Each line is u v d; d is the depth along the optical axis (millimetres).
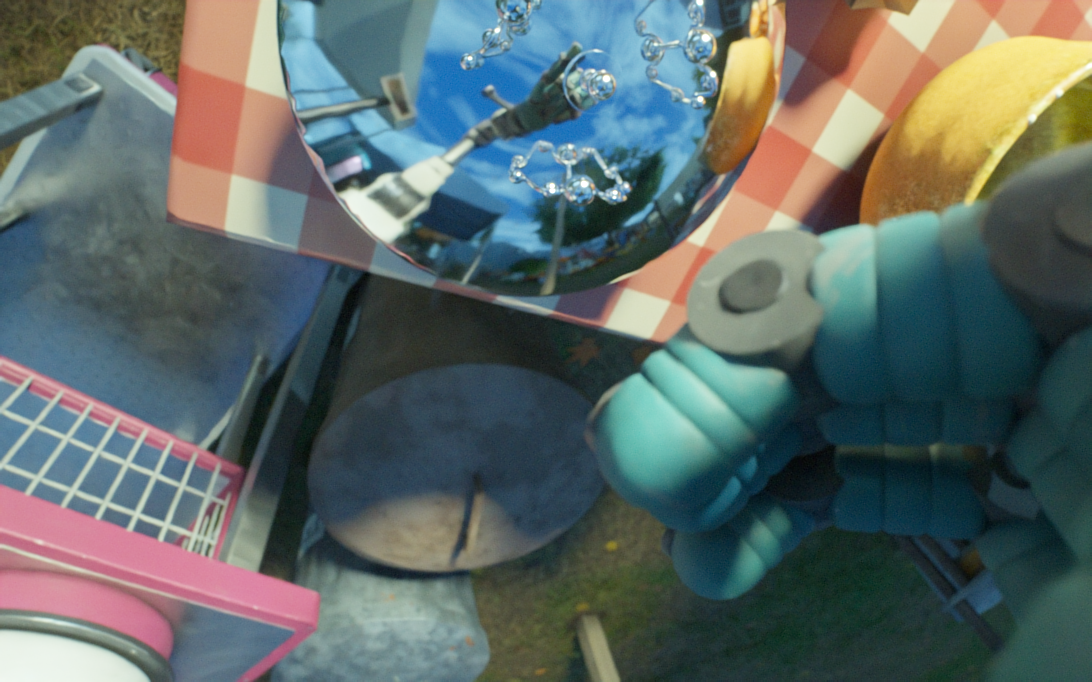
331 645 832
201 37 143
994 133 159
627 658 2639
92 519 308
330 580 924
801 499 66
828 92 208
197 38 143
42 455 599
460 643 931
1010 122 156
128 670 295
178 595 331
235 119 159
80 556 290
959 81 176
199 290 887
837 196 240
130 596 316
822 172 230
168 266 848
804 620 3080
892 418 53
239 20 144
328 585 915
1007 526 55
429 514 662
